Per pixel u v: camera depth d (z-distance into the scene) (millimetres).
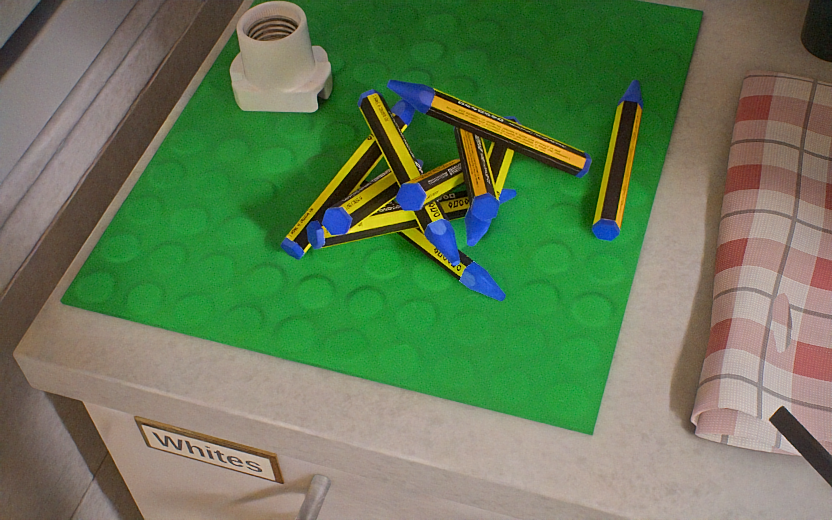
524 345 502
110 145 666
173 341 516
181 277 535
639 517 451
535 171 568
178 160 584
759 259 510
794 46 623
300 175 574
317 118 599
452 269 520
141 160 590
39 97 590
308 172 575
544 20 642
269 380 500
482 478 466
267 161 581
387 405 489
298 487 579
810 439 139
